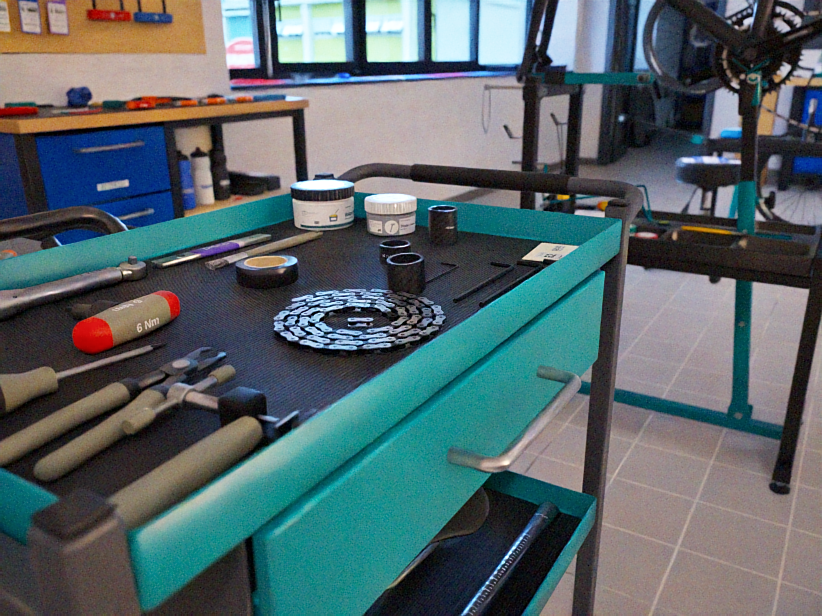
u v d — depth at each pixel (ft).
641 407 6.948
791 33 5.261
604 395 2.816
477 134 17.873
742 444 6.546
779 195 18.358
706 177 11.120
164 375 1.515
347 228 2.974
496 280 2.249
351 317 1.937
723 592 4.735
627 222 2.594
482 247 2.649
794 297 10.541
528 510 3.074
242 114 8.627
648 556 5.085
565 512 3.058
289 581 1.145
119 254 2.455
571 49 22.657
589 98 23.292
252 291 2.166
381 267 2.405
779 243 5.768
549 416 1.739
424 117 15.574
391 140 14.625
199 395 1.373
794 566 4.969
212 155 8.836
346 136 13.318
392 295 2.052
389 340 1.722
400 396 1.380
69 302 2.084
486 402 1.723
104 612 0.843
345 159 13.411
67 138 6.760
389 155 14.656
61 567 0.794
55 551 0.791
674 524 5.431
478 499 2.883
